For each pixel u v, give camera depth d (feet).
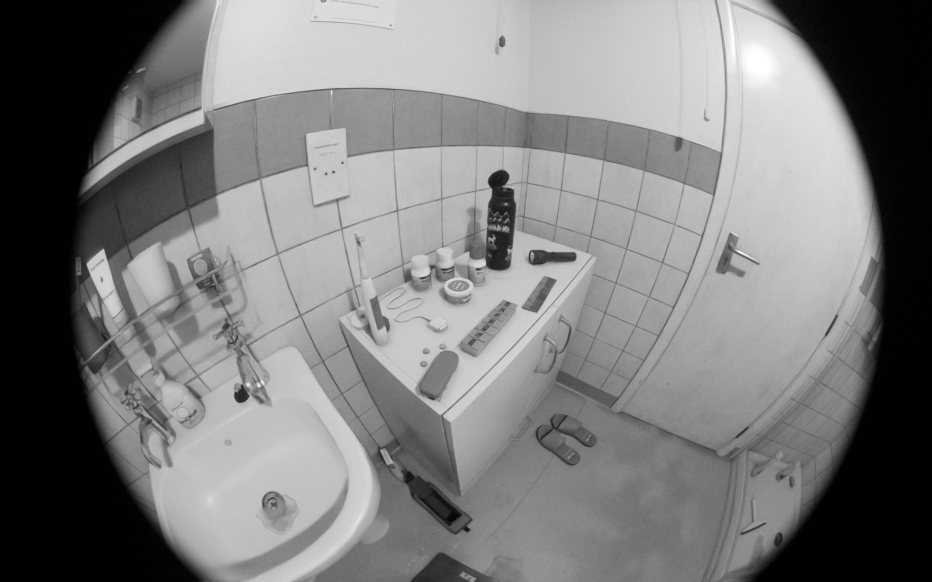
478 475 2.510
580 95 2.255
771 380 1.598
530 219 3.479
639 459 2.835
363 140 1.441
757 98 0.850
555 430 3.398
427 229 2.280
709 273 2.112
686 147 1.763
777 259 1.370
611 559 1.486
